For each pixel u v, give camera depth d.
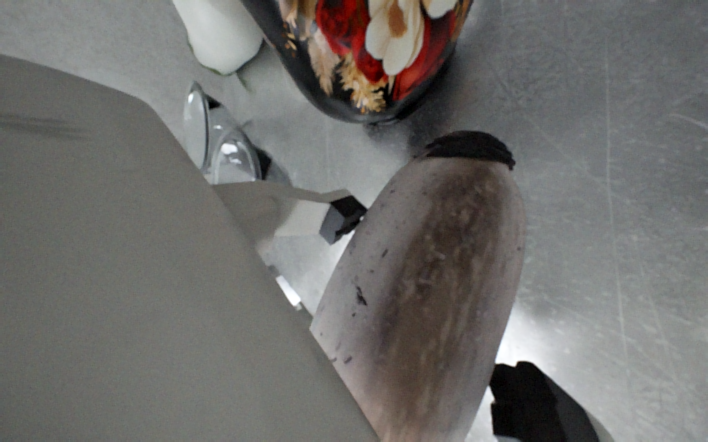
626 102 0.059
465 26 0.084
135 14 0.270
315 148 0.156
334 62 0.056
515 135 0.075
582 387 0.068
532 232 0.073
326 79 0.062
